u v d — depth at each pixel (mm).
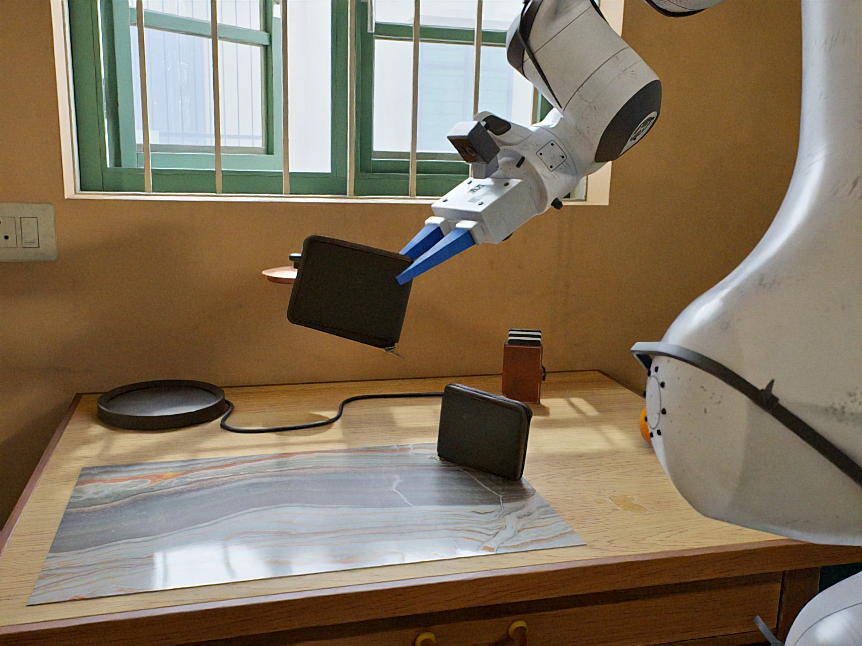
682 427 315
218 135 1344
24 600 695
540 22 814
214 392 1232
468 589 749
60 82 1210
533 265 1432
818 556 847
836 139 337
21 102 1176
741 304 315
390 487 940
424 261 828
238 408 1212
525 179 870
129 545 790
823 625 367
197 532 819
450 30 1490
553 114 916
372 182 1491
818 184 335
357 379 1393
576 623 826
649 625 850
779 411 289
